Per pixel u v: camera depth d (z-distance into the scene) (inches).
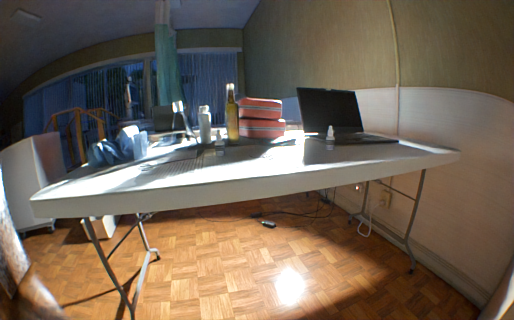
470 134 23.02
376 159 18.60
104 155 19.69
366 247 45.22
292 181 15.48
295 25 78.09
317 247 47.74
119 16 95.09
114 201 12.24
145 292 33.08
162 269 40.43
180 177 15.12
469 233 23.44
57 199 10.76
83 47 118.62
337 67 59.12
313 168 16.27
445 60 24.42
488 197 19.33
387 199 45.69
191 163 19.36
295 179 15.50
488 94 16.14
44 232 45.01
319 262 42.34
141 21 114.80
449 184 29.17
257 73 141.13
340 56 56.37
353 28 47.25
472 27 12.21
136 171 17.34
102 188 12.99
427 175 34.69
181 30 148.11
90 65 126.52
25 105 104.67
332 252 45.23
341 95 36.73
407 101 37.07
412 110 36.26
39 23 31.59
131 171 17.41
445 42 22.45
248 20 144.65
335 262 41.68
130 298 30.72
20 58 43.96
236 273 40.42
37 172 40.19
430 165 20.69
